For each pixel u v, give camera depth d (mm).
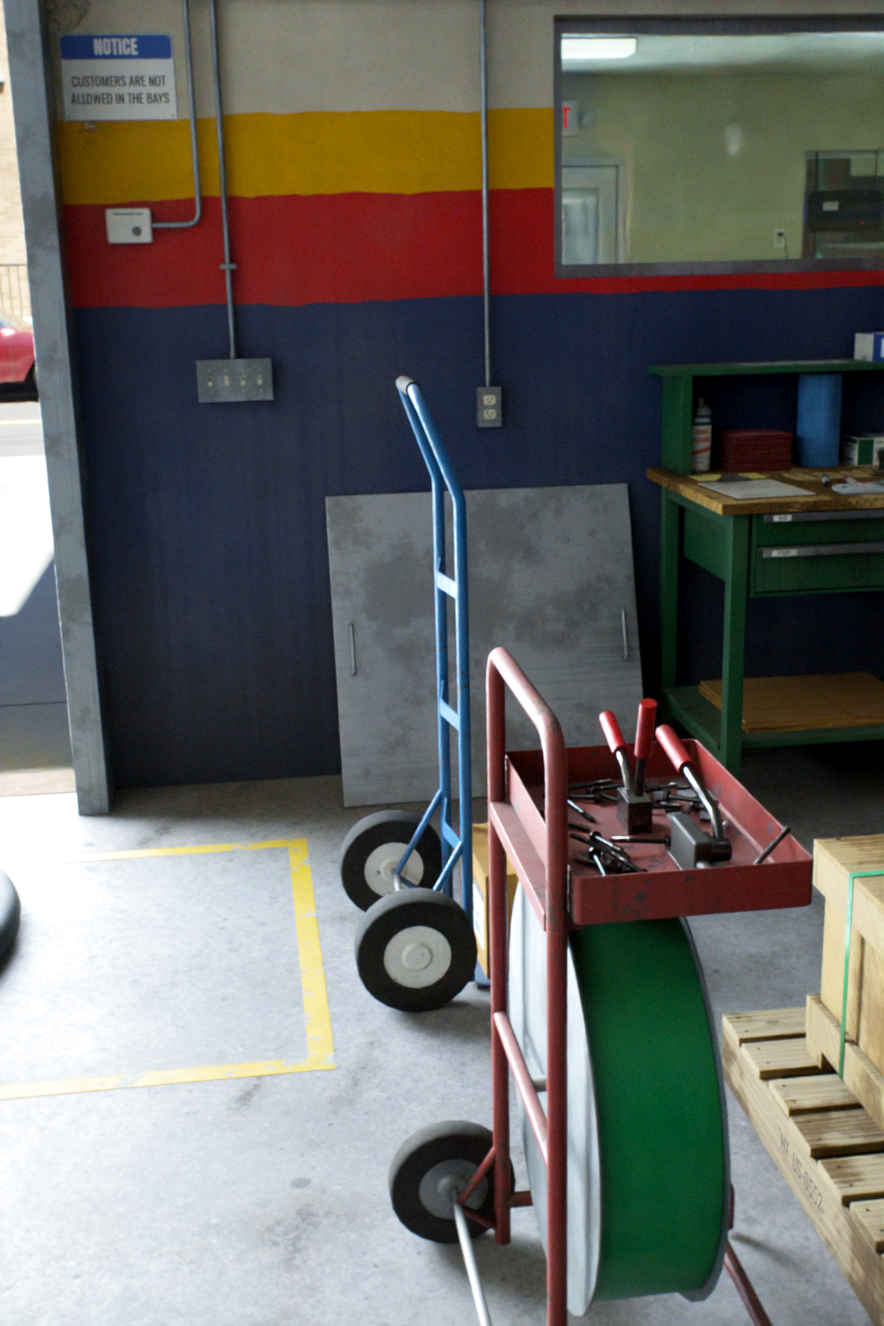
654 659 4510
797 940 3308
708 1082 1733
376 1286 2218
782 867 1686
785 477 4086
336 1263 2272
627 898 1669
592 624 4308
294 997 3106
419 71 3982
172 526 4207
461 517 2863
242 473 4195
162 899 3609
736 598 3770
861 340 4244
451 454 4262
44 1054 2904
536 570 4297
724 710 3864
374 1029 2968
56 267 3796
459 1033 2944
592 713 4292
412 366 4182
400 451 4240
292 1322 2147
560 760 1640
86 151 3921
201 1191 2458
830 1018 2493
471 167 4064
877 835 2507
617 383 4274
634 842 1866
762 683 4348
